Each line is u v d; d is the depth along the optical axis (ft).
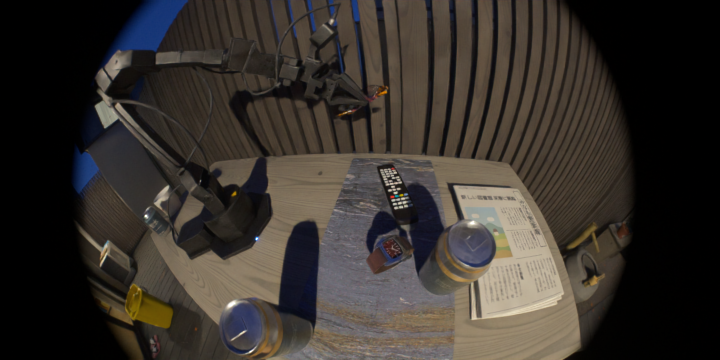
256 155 2.244
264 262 0.842
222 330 0.260
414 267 0.729
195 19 0.661
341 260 0.819
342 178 1.361
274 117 1.678
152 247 4.102
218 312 0.568
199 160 2.714
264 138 1.934
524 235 0.613
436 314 0.529
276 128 1.786
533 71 0.632
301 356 0.446
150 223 0.845
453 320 0.485
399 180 1.141
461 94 1.096
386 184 1.119
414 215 0.893
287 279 0.757
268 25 0.910
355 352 0.460
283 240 0.958
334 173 1.431
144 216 0.782
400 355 0.424
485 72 0.875
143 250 3.880
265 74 0.762
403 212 0.921
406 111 1.297
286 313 0.428
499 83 0.881
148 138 0.392
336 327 0.555
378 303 0.624
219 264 0.824
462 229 0.443
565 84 0.480
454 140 1.425
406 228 0.888
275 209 1.183
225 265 0.821
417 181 1.205
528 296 0.376
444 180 1.176
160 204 1.125
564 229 1.668
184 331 1.812
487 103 1.085
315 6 0.786
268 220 1.085
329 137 1.749
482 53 0.772
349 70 1.198
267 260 0.852
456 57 0.889
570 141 0.796
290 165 1.661
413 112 1.286
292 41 1.043
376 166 1.421
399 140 1.592
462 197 0.934
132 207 2.745
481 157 1.447
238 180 1.625
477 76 0.930
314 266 0.806
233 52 0.535
